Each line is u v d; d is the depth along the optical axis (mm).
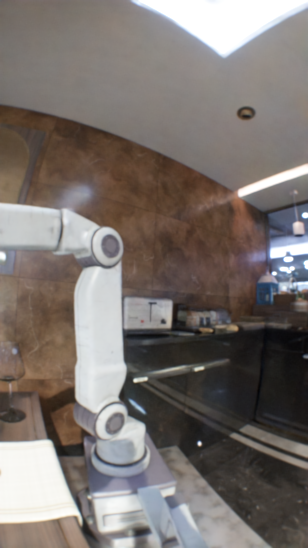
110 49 711
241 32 642
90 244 312
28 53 625
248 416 1526
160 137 1497
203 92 1014
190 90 1010
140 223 1551
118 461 315
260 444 1271
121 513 254
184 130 1398
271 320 1841
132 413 959
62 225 279
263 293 2457
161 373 1045
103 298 331
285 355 1488
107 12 471
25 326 1083
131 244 1500
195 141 1514
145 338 1023
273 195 2152
